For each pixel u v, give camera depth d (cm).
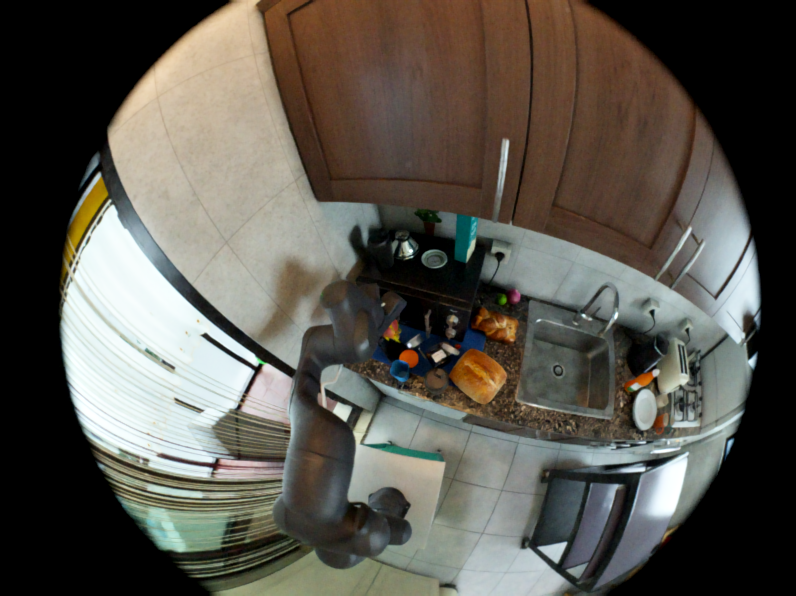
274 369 188.3
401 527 39.4
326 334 44.7
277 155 39.2
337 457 25.4
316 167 46.9
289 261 55.9
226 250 36.1
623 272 62.8
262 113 28.9
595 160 23.0
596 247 35.4
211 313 41.5
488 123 27.2
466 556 82.3
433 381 70.4
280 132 36.5
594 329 85.1
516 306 98.6
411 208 87.9
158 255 23.7
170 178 17.3
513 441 135.2
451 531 99.2
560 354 98.1
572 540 40.1
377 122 34.0
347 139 38.9
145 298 63.1
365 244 92.3
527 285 96.2
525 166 30.8
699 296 20.4
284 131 37.3
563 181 29.8
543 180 31.2
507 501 107.4
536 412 70.5
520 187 34.6
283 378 182.5
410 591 48.5
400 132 34.8
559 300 93.8
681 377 41.1
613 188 24.6
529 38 10.5
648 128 10.6
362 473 77.5
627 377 67.5
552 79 15.3
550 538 66.6
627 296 69.3
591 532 38.3
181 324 96.9
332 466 24.0
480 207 42.1
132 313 53.0
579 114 18.2
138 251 53.4
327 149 42.3
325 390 104.2
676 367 46.0
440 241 89.6
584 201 30.3
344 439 28.3
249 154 32.1
